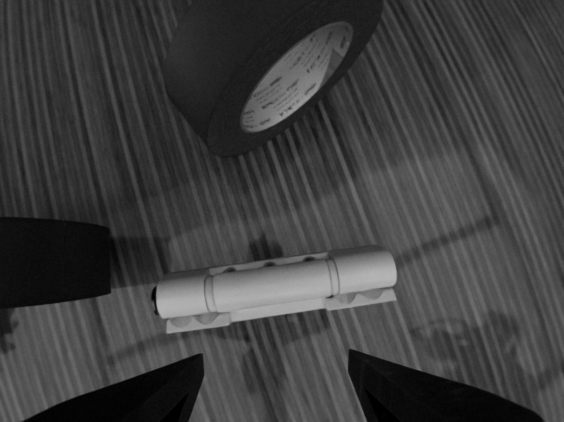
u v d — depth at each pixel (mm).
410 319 225
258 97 220
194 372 120
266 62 140
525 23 269
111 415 71
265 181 236
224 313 200
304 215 233
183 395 108
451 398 77
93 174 231
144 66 246
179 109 172
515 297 230
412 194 239
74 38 248
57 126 236
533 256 235
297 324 221
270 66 145
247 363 216
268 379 215
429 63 256
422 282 229
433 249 233
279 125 224
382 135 245
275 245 229
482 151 247
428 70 255
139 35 250
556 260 236
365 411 113
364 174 240
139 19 252
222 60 132
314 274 193
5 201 225
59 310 216
